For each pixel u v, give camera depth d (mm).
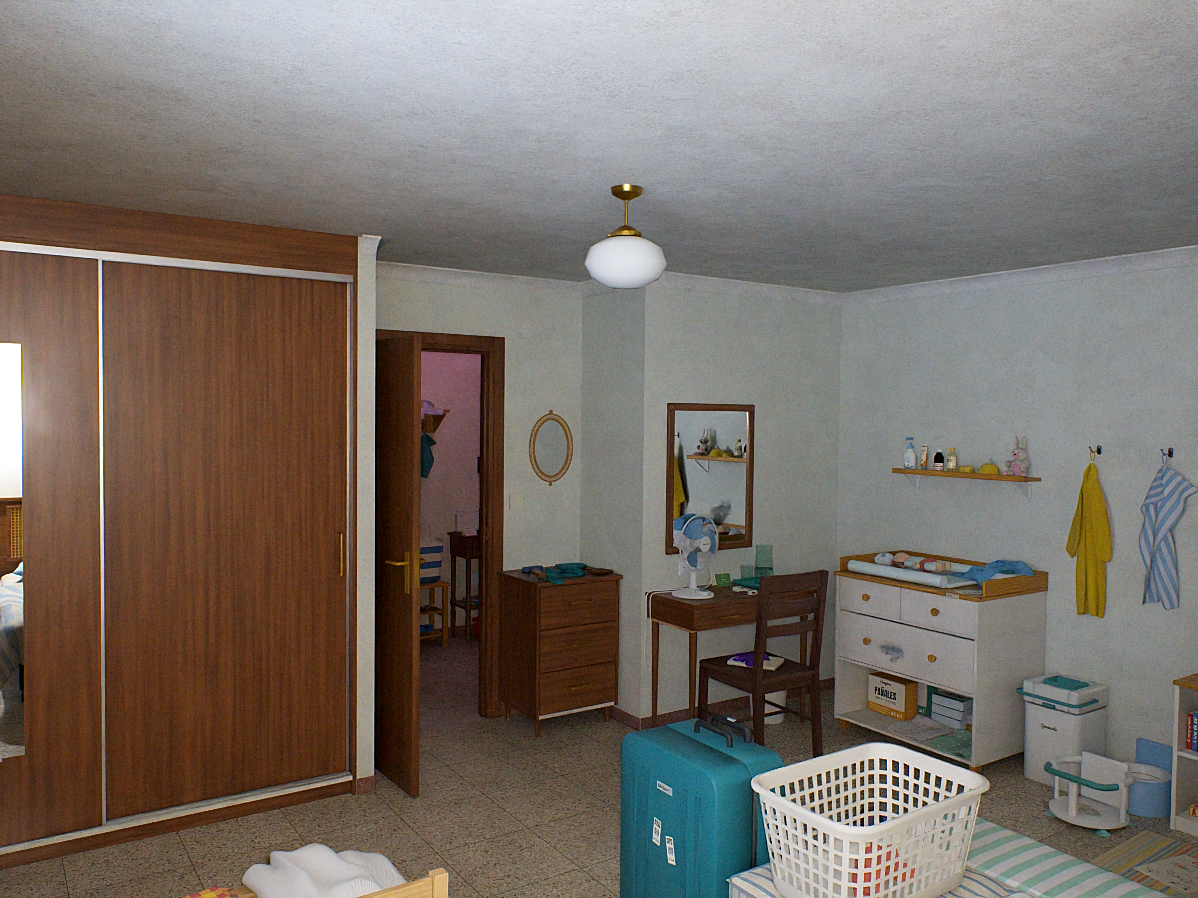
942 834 2500
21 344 3347
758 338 5342
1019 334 4739
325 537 4027
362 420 4053
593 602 4980
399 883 2289
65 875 3354
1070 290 4516
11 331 3328
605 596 5023
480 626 5167
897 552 5286
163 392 3649
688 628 4663
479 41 1908
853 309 5639
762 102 2256
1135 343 4264
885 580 4744
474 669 6134
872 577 4829
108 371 3539
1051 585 4610
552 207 3416
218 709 3805
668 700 5064
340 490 4056
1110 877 2429
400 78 2123
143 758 3654
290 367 3919
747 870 2485
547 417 5284
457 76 2106
